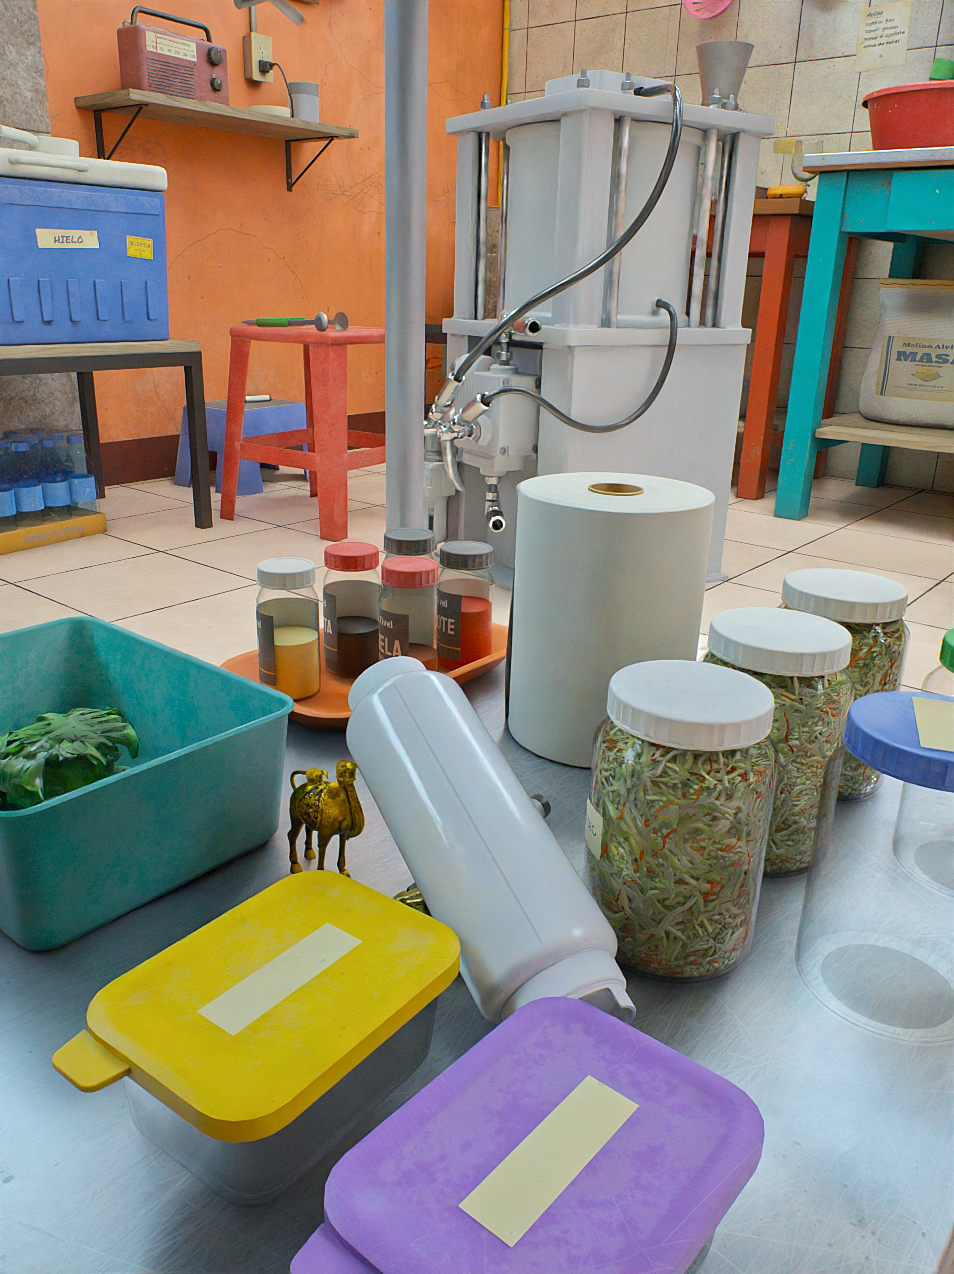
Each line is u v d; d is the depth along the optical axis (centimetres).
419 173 91.5
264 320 225.9
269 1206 38.9
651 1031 48.6
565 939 43.8
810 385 245.6
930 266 285.6
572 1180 33.0
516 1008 43.6
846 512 267.9
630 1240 31.0
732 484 301.6
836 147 293.6
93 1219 38.2
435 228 349.3
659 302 175.6
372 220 326.0
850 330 303.9
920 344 250.6
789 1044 48.0
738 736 47.6
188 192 272.5
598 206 161.8
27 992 50.0
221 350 292.7
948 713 48.4
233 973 42.3
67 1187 39.4
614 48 329.1
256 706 63.8
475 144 182.3
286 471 302.2
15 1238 37.3
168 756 54.0
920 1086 45.7
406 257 93.4
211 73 252.8
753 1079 45.8
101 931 54.8
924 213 219.3
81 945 53.6
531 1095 36.4
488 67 350.8
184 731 69.5
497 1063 37.7
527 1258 30.3
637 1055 38.3
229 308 291.4
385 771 51.6
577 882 46.9
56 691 74.9
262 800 61.3
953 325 245.8
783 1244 37.9
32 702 73.5
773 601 189.9
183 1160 40.8
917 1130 43.3
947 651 58.4
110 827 52.7
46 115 238.8
